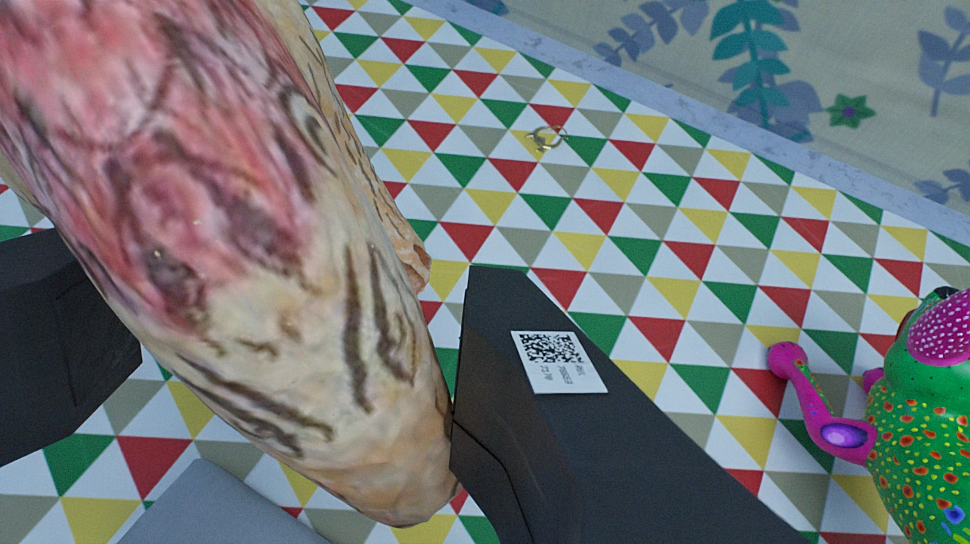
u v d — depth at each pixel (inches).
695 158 15.68
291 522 9.57
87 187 2.53
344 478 3.54
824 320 13.40
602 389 2.77
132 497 10.00
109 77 2.55
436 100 15.79
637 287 13.33
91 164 2.51
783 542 2.05
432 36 17.16
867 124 15.20
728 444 11.61
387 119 15.23
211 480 9.66
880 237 14.91
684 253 13.98
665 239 14.14
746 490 2.27
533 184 14.60
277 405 3.02
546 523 2.54
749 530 2.09
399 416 3.45
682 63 16.36
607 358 3.06
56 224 2.84
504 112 15.83
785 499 11.16
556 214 14.19
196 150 2.53
